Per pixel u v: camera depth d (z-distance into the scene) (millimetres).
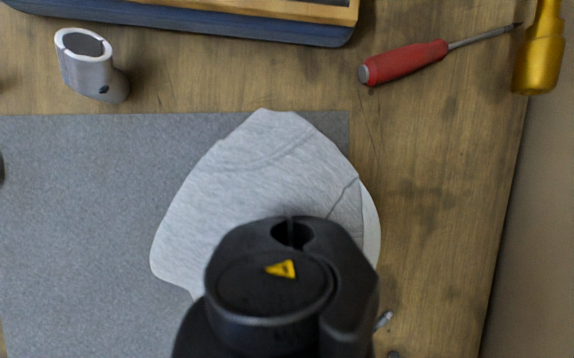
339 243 108
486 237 317
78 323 311
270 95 287
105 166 288
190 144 288
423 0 280
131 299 309
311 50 282
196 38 277
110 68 235
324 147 187
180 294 310
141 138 286
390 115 294
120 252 301
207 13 237
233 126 287
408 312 326
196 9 235
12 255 297
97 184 291
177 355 70
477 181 307
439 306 326
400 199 307
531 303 285
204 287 80
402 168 302
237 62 281
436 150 301
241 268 90
